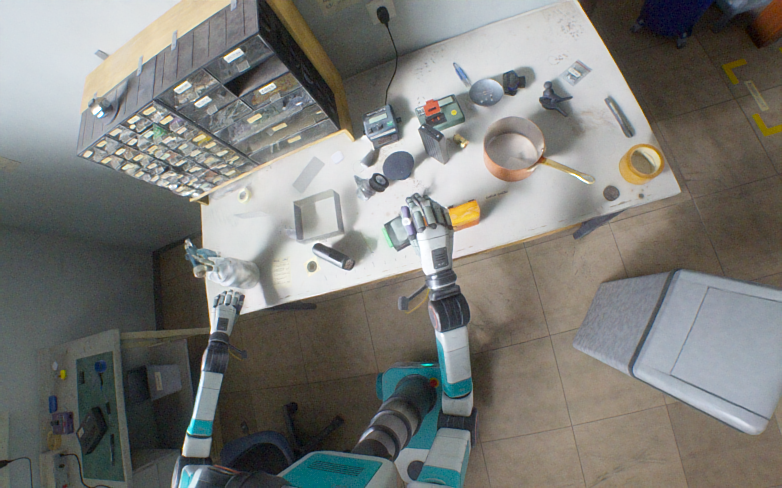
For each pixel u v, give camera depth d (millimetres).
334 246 988
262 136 938
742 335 586
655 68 1419
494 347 1478
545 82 835
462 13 914
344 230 986
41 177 1124
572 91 835
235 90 699
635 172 710
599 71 817
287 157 1105
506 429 1393
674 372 675
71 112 886
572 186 799
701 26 1368
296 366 1781
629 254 1346
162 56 651
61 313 1536
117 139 716
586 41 842
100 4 625
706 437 1118
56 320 1503
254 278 1027
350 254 967
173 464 1327
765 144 1206
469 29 983
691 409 1156
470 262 1581
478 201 874
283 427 1746
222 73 634
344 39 935
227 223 1145
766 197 1178
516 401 1402
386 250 934
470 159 900
